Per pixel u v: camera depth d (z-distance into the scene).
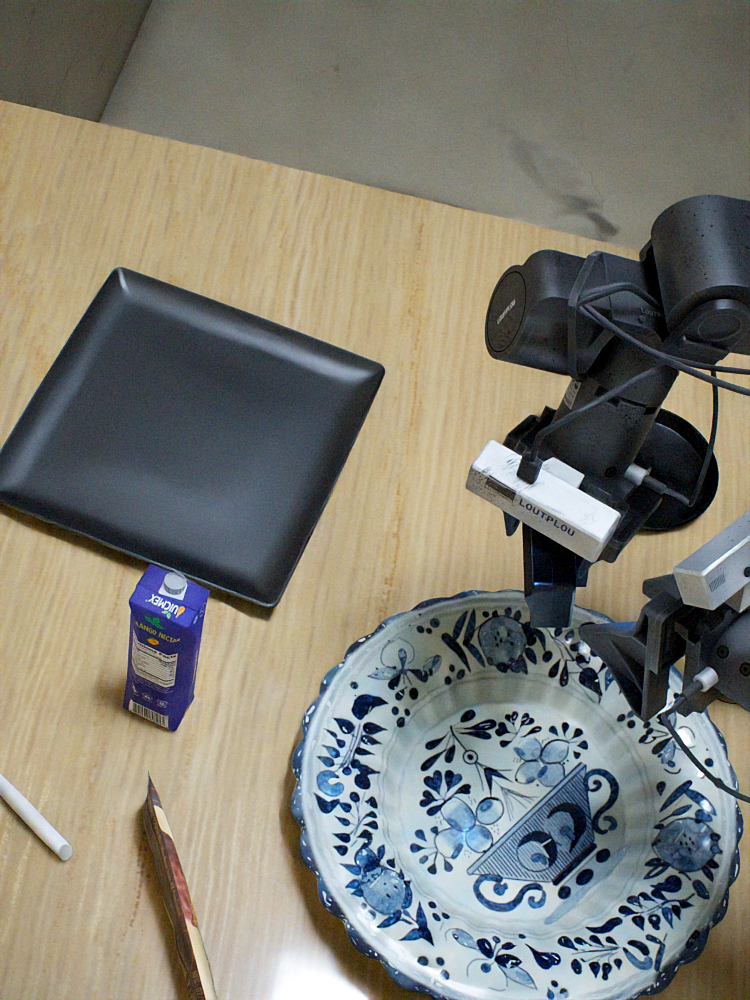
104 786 1.164
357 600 1.271
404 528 1.312
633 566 1.317
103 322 1.374
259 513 1.292
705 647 0.939
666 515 1.346
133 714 1.197
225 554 1.269
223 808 1.166
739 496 1.367
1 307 1.385
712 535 1.343
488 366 1.411
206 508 1.288
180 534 1.274
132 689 1.167
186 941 1.053
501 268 1.474
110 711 1.196
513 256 1.484
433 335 1.423
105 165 1.486
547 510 0.911
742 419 1.412
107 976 1.092
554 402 1.398
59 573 1.253
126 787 1.166
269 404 1.349
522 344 0.904
